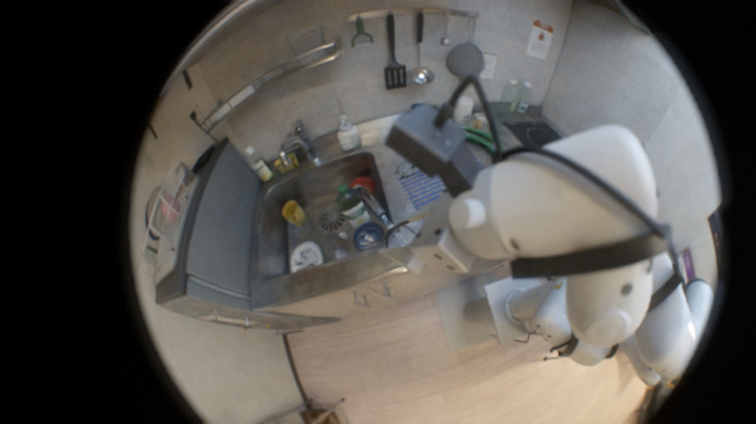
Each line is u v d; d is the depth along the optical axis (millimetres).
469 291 1223
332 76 439
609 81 340
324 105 522
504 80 638
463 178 124
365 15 281
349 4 227
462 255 155
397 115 671
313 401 789
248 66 232
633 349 134
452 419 796
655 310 72
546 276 96
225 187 372
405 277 558
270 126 472
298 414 590
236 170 437
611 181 55
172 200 150
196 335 249
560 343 244
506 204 105
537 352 1001
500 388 898
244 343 574
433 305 1194
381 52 427
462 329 1106
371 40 357
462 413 819
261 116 417
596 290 74
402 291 775
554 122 786
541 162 89
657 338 51
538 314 301
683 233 195
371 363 998
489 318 694
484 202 118
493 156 133
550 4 228
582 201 70
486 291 589
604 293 69
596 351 177
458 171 120
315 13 208
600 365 828
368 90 543
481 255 141
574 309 91
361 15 276
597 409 565
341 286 429
